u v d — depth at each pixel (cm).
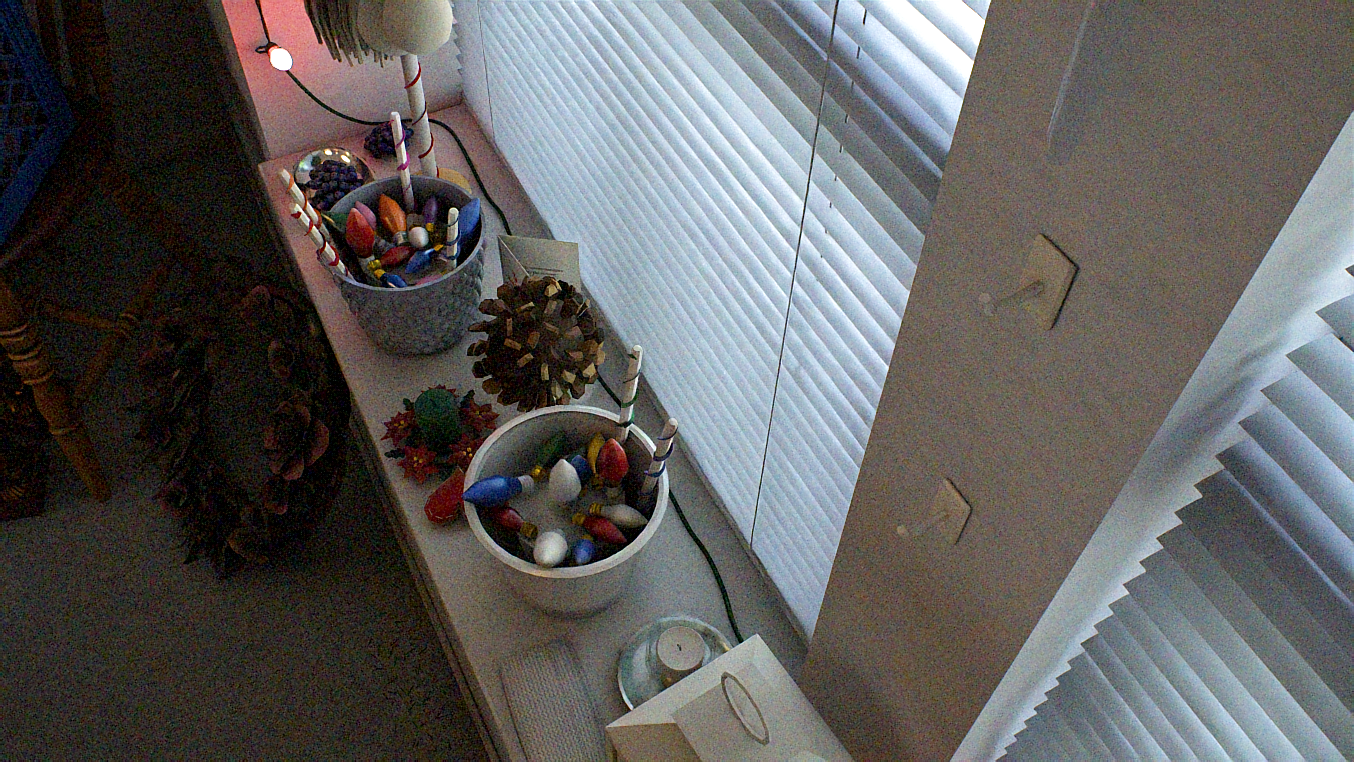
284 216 129.0
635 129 91.8
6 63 194.9
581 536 93.3
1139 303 39.7
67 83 202.9
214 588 165.9
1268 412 42.7
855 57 59.6
